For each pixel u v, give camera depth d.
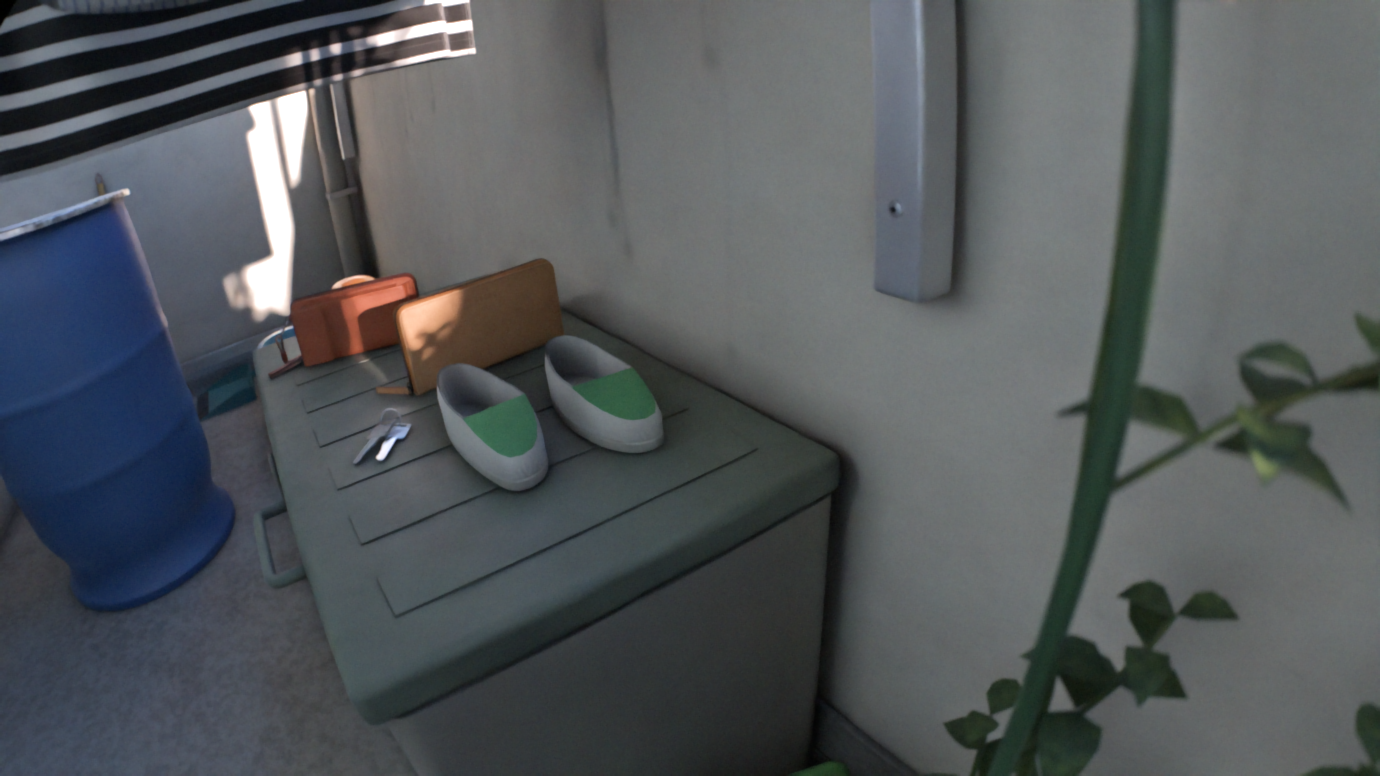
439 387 0.674
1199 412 0.345
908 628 0.630
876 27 0.378
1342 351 0.261
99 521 0.997
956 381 0.494
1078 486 0.206
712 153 0.624
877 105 0.402
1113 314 0.172
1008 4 0.349
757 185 0.592
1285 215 0.266
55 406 0.892
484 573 0.481
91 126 0.380
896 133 0.400
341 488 0.591
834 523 0.670
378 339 0.874
